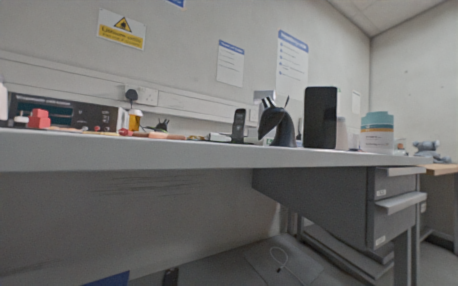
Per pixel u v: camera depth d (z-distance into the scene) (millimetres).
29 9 559
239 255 852
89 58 638
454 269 1071
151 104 695
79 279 614
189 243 824
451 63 1360
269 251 896
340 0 1482
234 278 704
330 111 331
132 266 700
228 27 957
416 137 1514
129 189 698
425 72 1495
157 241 750
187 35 834
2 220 523
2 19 529
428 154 1063
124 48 696
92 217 635
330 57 1502
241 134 491
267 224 1088
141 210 720
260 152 179
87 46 635
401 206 416
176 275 685
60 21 598
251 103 1035
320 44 1424
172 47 796
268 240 1000
